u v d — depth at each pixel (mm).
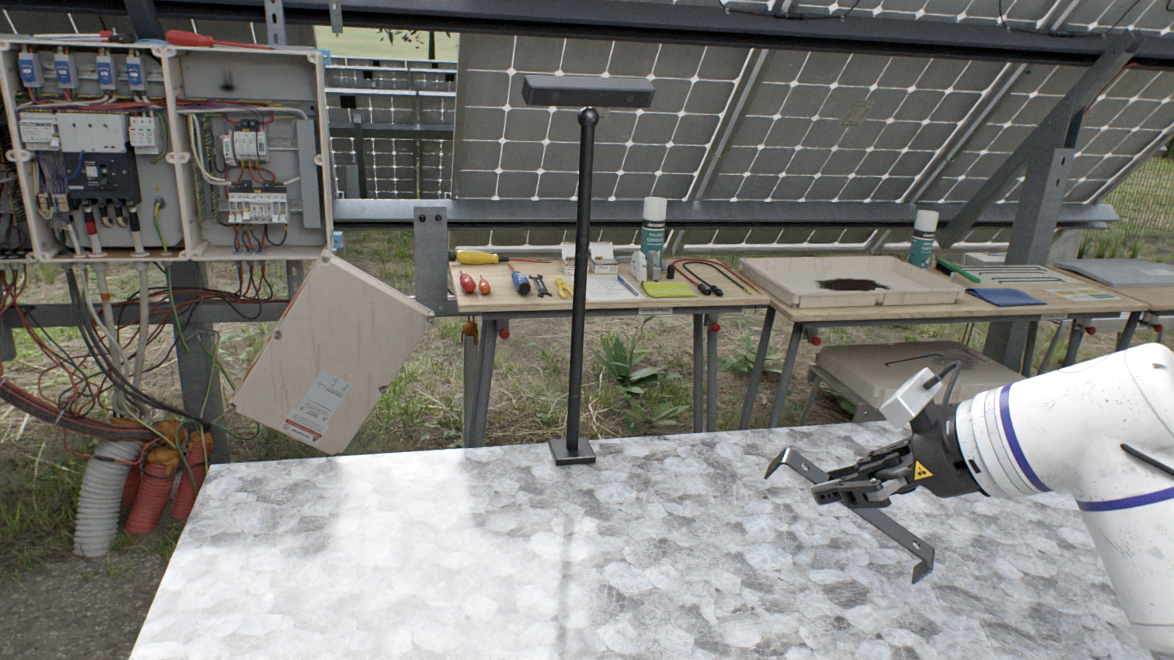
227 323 3939
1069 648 820
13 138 1886
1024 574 936
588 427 3121
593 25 2355
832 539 986
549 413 3137
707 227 3226
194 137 2042
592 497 1051
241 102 2031
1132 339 4477
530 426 3035
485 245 3342
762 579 904
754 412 3325
